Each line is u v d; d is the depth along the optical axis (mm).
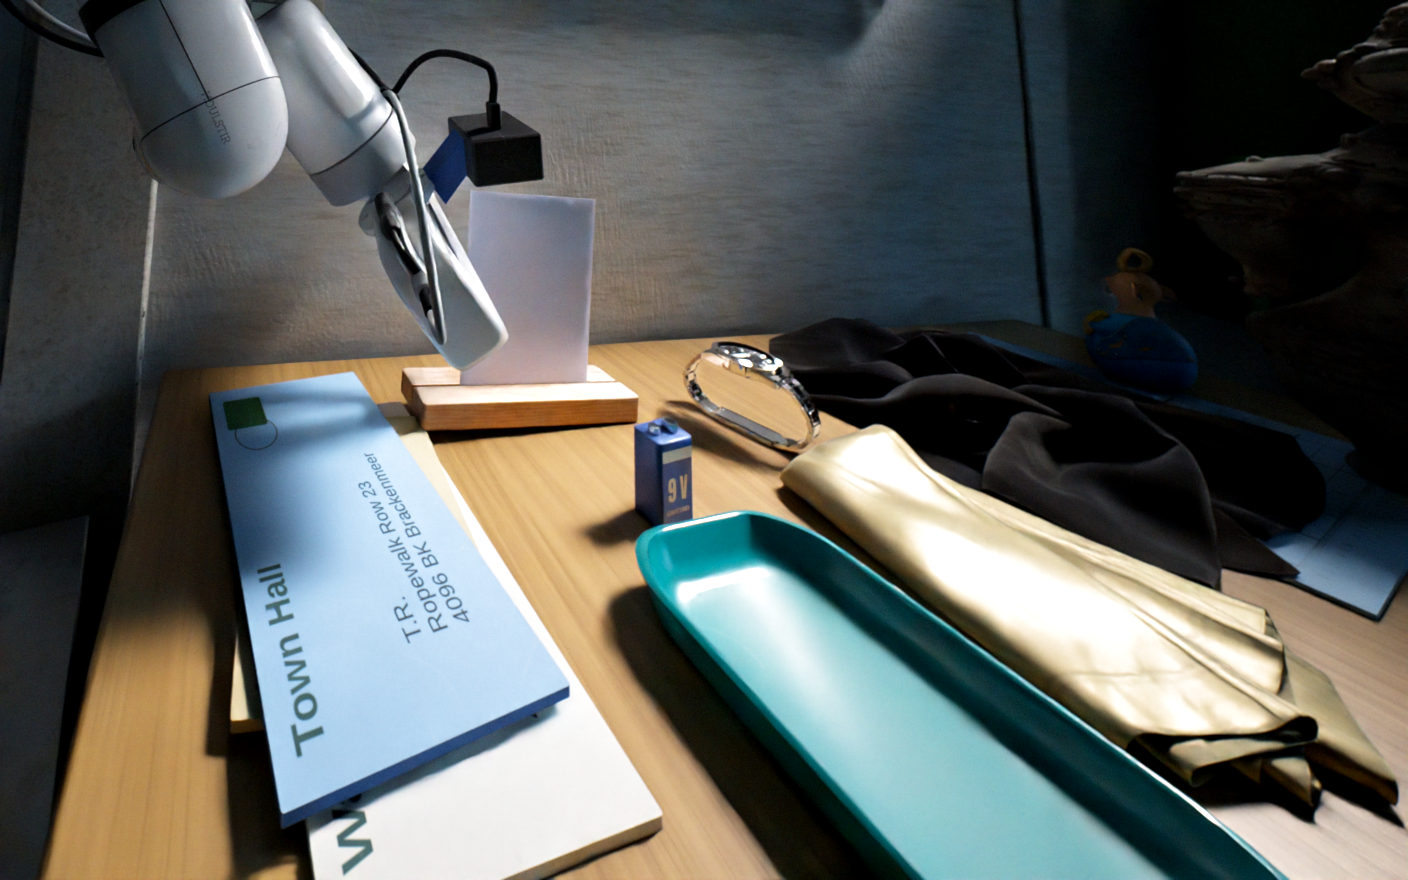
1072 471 306
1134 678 195
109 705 182
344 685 181
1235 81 638
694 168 545
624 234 519
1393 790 170
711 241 541
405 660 190
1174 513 279
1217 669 195
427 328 263
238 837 151
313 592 215
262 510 256
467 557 235
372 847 148
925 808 161
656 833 156
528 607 221
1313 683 201
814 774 157
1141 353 439
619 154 526
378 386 394
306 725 169
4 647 274
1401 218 323
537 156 323
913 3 636
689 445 280
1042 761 174
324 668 186
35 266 391
